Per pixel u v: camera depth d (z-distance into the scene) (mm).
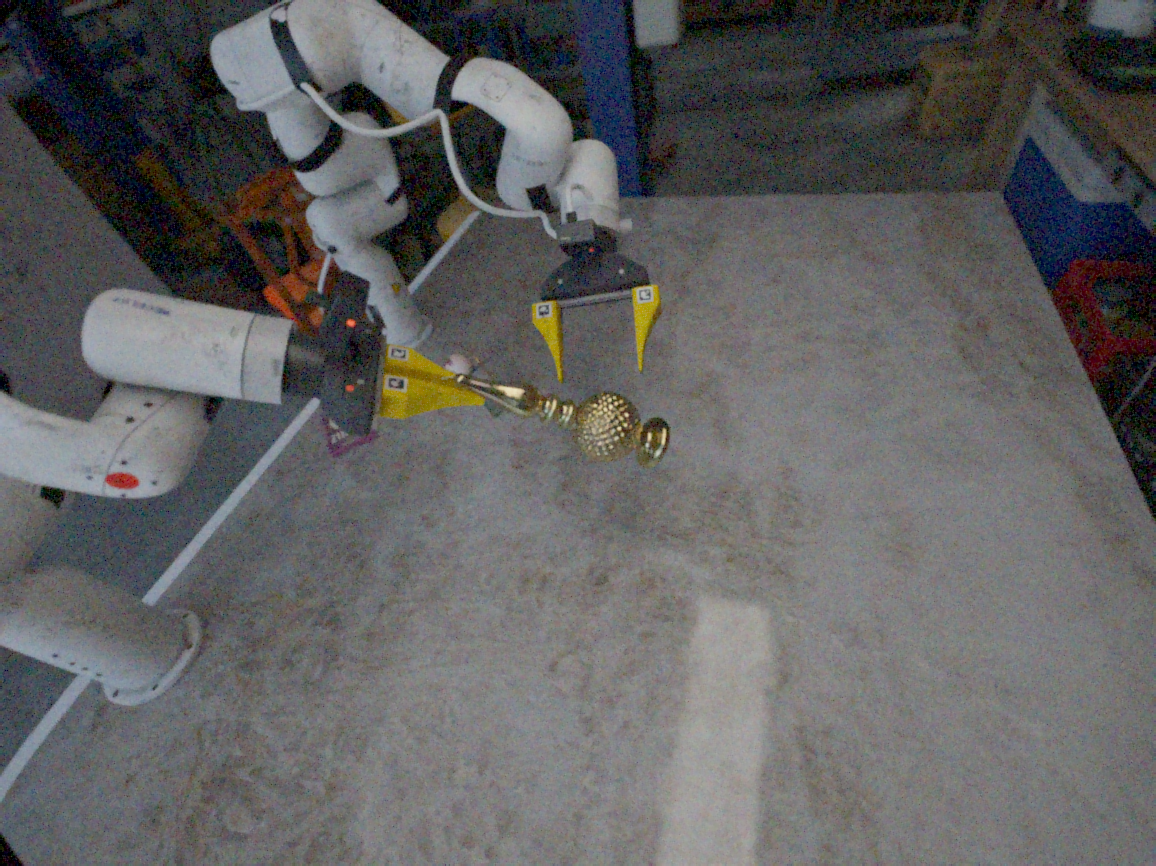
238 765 590
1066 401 750
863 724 525
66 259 1901
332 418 449
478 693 604
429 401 492
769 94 3868
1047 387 772
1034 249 1572
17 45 2527
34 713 1451
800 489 721
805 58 4320
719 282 1078
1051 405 749
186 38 2031
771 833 479
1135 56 1249
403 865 505
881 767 499
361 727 598
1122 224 1370
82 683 691
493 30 4568
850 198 1228
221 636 704
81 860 545
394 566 737
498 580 698
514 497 787
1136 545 600
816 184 2821
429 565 730
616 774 530
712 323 992
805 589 627
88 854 548
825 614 604
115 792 589
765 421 811
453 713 593
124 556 1794
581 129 3555
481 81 550
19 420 355
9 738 1410
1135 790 456
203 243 3264
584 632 634
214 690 654
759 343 934
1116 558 594
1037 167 1589
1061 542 616
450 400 508
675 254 1176
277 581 750
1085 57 1185
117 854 546
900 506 680
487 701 597
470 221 1462
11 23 2427
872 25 4679
